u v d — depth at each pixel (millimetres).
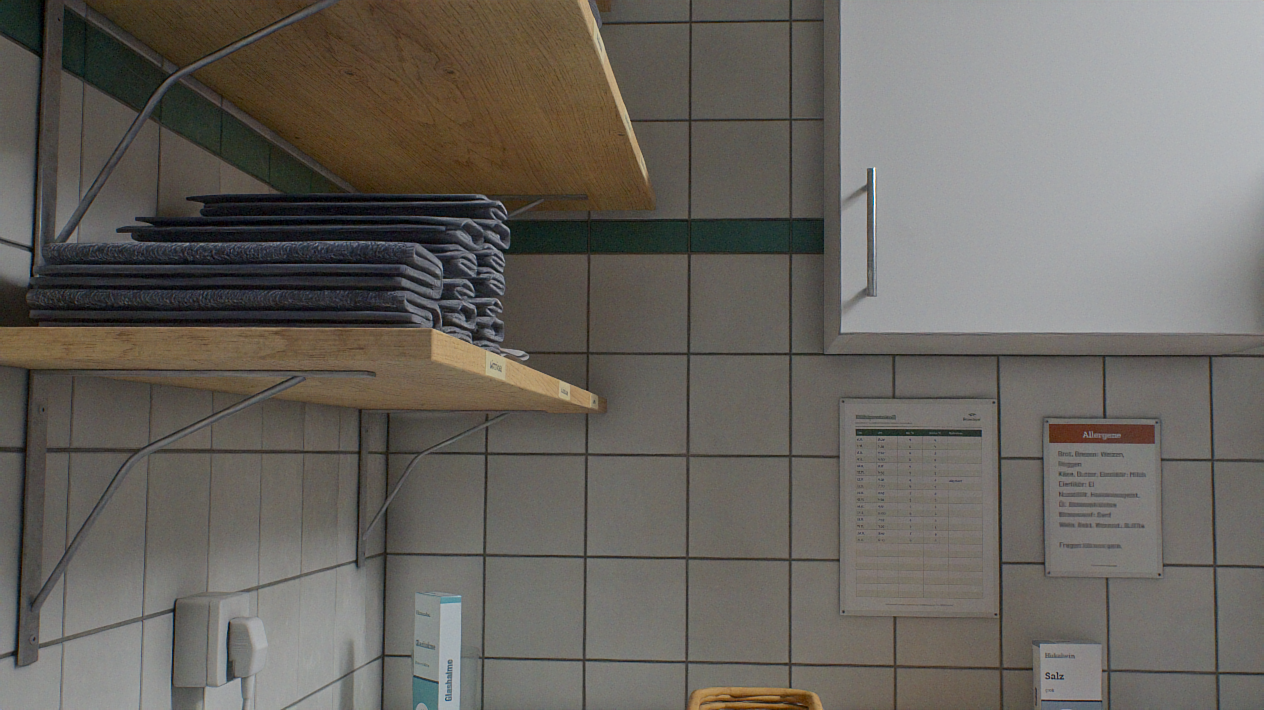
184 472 1362
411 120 1544
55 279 998
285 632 1661
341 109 1497
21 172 1054
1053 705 1923
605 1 2077
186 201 1364
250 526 1543
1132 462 2034
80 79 1153
